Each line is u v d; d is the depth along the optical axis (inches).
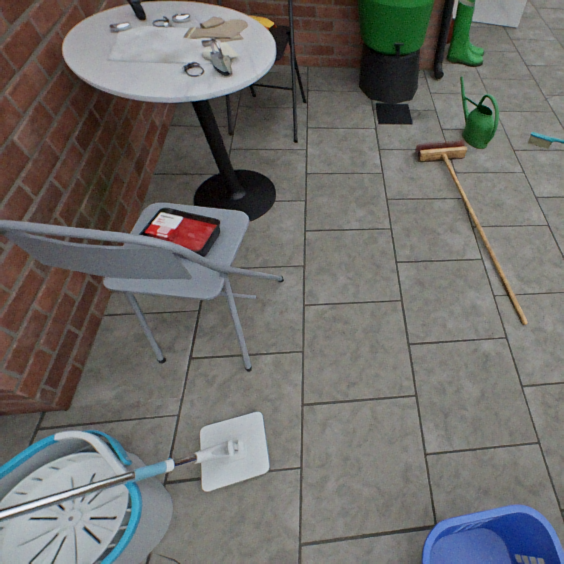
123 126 67.25
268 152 83.86
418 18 82.78
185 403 52.48
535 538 40.58
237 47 52.21
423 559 36.17
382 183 81.19
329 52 103.02
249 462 48.13
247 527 45.14
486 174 85.95
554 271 71.51
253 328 59.69
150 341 51.80
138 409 51.50
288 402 53.72
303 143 86.57
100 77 45.23
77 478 41.47
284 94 96.99
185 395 53.09
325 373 56.61
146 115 75.60
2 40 45.15
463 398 56.21
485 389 57.27
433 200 79.66
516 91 107.74
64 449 42.63
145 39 50.64
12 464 38.29
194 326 59.03
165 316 59.52
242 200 73.87
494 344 61.70
